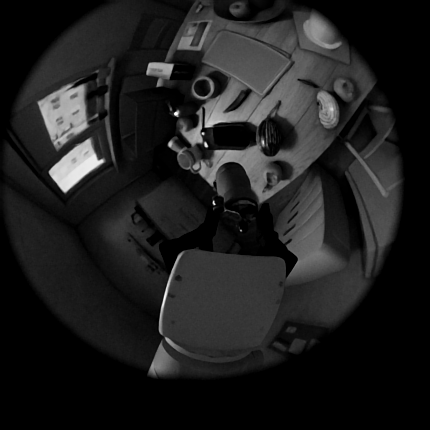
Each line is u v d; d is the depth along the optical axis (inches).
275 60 6.95
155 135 21.73
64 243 24.92
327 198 16.84
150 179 102.82
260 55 7.62
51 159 20.12
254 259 3.23
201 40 9.68
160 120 19.74
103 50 9.71
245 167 19.72
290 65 6.13
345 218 11.69
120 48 13.98
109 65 17.76
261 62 8.39
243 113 15.17
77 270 20.94
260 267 2.91
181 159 24.07
